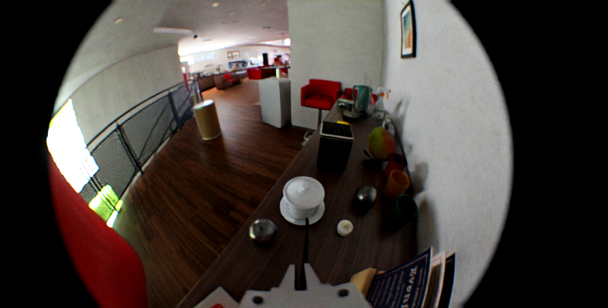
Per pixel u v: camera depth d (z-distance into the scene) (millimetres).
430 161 294
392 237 272
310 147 594
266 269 256
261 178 1734
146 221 1173
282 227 337
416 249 223
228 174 1806
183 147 2419
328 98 1821
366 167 484
